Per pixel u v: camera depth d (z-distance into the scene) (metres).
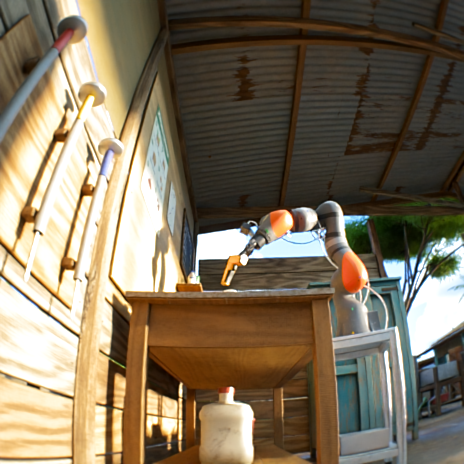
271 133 3.043
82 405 0.732
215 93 2.570
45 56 0.515
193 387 2.131
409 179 3.990
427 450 1.360
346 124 3.038
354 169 3.675
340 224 1.892
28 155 0.581
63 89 0.730
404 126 3.095
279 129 3.027
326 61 2.425
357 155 3.477
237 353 1.166
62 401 0.666
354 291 1.733
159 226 1.817
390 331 1.419
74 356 0.776
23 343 0.552
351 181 3.866
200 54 2.245
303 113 2.874
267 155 3.293
